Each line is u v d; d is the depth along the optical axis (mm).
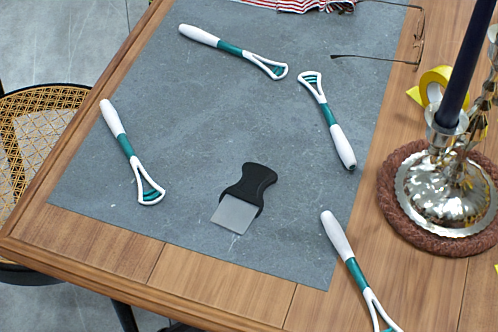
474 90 982
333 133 893
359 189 855
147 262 774
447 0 1119
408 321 741
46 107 1328
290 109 935
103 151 872
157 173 854
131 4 2257
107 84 950
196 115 919
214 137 896
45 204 816
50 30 2158
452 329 736
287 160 878
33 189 829
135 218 809
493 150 909
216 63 986
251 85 960
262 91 954
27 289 1568
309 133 909
